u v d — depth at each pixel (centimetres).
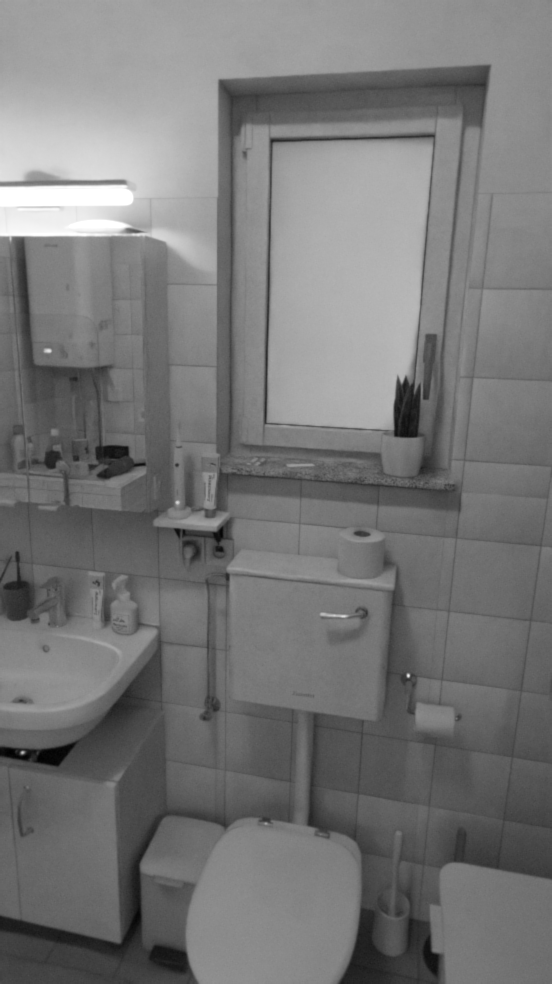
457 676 170.9
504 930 124.8
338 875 152.0
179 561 179.5
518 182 140.5
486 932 124.3
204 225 156.5
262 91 155.8
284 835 163.2
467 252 156.4
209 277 159.3
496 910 128.9
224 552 176.7
